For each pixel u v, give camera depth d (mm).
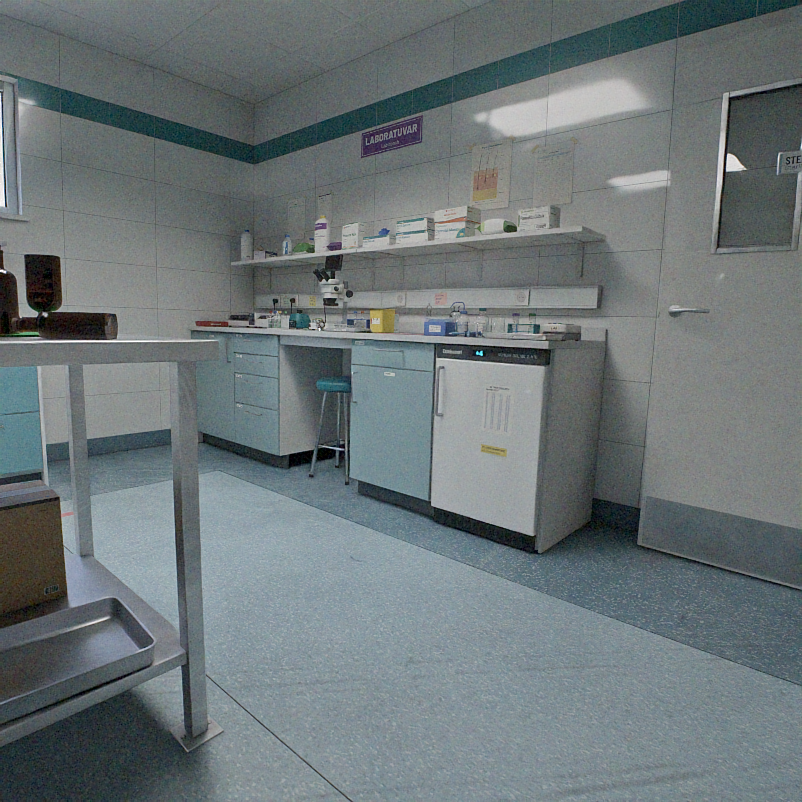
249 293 4391
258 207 4282
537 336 2139
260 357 3399
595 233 2397
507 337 2226
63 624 1194
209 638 1564
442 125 3043
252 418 3520
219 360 3735
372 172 3432
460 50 2919
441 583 1960
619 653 1548
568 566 2129
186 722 1182
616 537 2445
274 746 1164
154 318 3823
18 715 916
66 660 1090
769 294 1937
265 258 3914
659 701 1341
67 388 1521
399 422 2654
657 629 1679
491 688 1384
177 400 1064
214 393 3819
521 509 2230
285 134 3984
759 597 1895
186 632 1134
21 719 918
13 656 1092
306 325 3655
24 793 1005
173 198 3821
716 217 2029
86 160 3363
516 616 1744
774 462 1970
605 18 2394
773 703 1332
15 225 3117
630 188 2397
